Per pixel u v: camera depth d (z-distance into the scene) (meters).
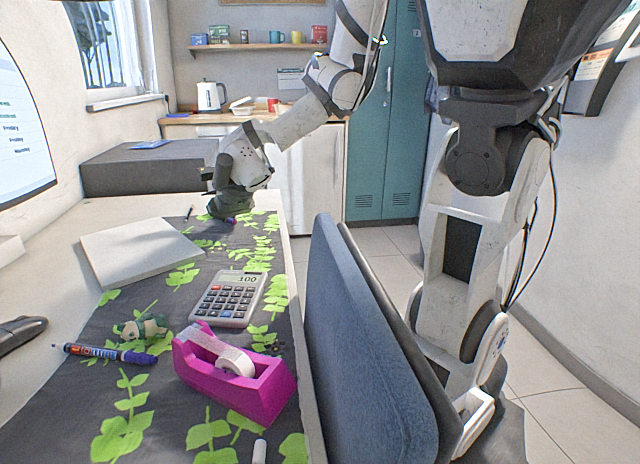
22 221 0.838
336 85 0.654
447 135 0.620
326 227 0.515
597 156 1.175
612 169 1.128
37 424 0.378
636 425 1.167
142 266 0.690
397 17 2.142
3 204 0.619
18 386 0.427
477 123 0.517
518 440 0.910
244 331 0.529
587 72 1.149
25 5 0.952
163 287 0.644
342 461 0.333
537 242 1.517
